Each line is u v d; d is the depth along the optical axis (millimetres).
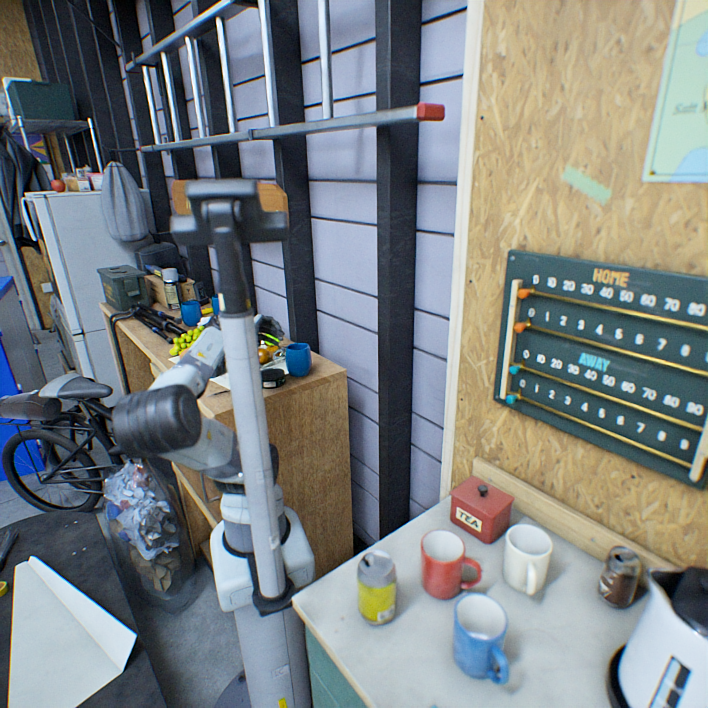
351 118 1037
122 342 2392
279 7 1327
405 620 796
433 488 1452
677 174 655
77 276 2558
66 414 2266
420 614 805
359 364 1598
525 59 782
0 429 2511
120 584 1551
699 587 586
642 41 648
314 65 1371
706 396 686
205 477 1480
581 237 786
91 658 1315
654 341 723
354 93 1270
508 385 960
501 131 851
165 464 2589
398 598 836
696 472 708
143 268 2577
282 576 925
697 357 682
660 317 697
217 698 1511
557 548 934
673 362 710
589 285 780
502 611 704
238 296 687
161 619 1780
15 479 2264
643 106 667
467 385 1085
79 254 2533
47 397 1923
